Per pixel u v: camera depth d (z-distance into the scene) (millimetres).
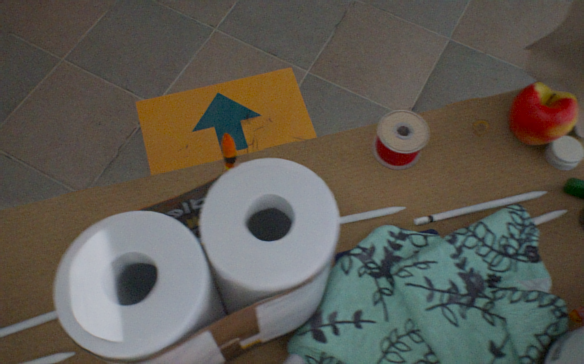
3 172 1530
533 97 686
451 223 690
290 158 725
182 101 1647
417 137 691
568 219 697
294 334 625
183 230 439
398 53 1748
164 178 708
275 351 617
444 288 621
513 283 641
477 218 694
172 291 417
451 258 636
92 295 414
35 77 1671
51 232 672
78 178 1528
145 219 442
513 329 602
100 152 1565
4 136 1580
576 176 724
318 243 436
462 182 716
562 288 657
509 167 727
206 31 1767
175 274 423
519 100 699
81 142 1578
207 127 1610
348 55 1740
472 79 1709
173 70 1697
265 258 430
